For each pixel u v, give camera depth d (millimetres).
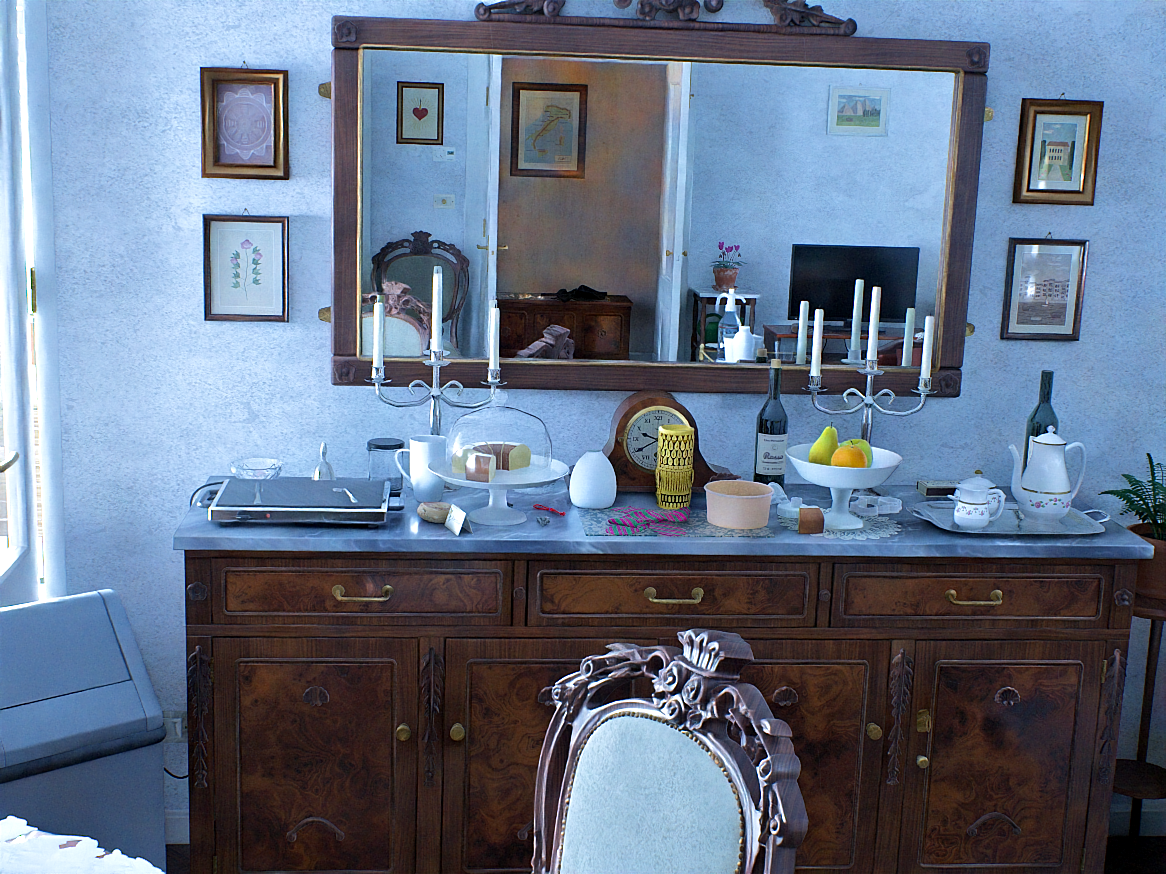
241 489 3326
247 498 3254
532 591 3252
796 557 3289
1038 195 3667
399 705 3279
